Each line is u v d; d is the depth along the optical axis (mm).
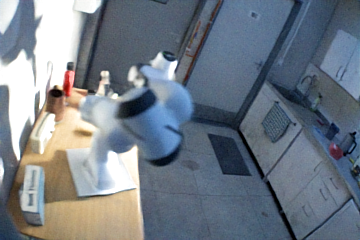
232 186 2357
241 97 3194
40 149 912
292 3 2465
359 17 2023
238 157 2828
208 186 2237
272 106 2708
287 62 2842
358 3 2010
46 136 970
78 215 793
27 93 883
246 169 2681
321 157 1882
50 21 939
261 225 2002
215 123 3316
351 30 2172
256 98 3044
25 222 639
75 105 1345
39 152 919
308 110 2627
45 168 895
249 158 2908
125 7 2228
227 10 2437
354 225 1254
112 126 596
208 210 1974
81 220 781
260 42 2741
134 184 1055
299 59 2844
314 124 2291
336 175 1656
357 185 1510
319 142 1919
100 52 2466
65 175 922
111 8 2201
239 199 2225
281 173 2346
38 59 936
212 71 2877
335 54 2151
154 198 1880
